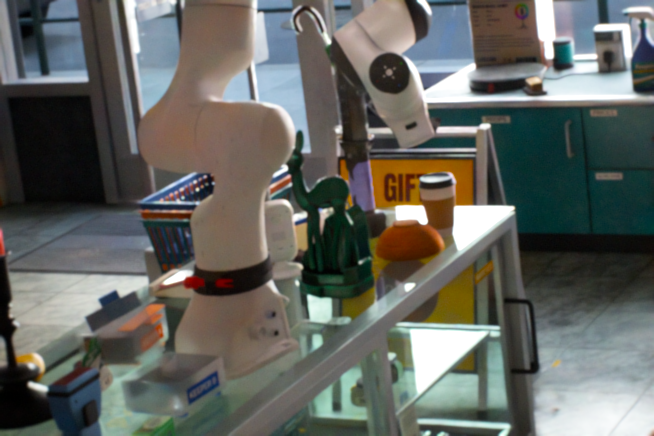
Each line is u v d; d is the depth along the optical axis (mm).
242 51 2896
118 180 8036
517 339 3662
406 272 5270
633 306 5962
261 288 2948
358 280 3193
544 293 6196
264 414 2763
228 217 2904
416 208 5250
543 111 6434
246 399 5571
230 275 2922
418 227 3383
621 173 6373
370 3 7563
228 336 2882
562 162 6455
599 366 5485
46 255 7351
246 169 2866
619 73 6666
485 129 5160
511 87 6584
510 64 6804
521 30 6828
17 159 8227
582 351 5624
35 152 8178
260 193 2912
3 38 8131
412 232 3372
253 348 2924
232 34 2885
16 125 8183
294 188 3196
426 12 3302
